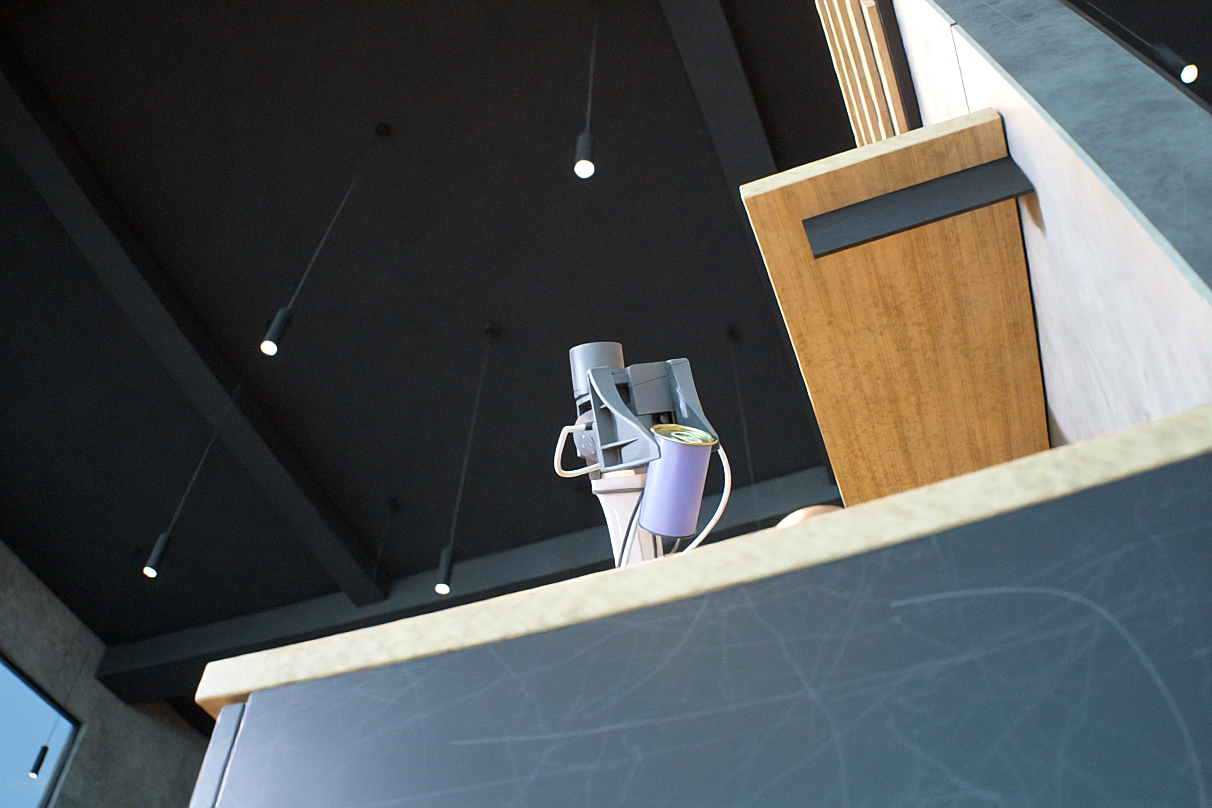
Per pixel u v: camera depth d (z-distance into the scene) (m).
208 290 5.412
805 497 5.914
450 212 5.071
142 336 5.627
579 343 5.562
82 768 6.915
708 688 0.428
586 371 1.031
